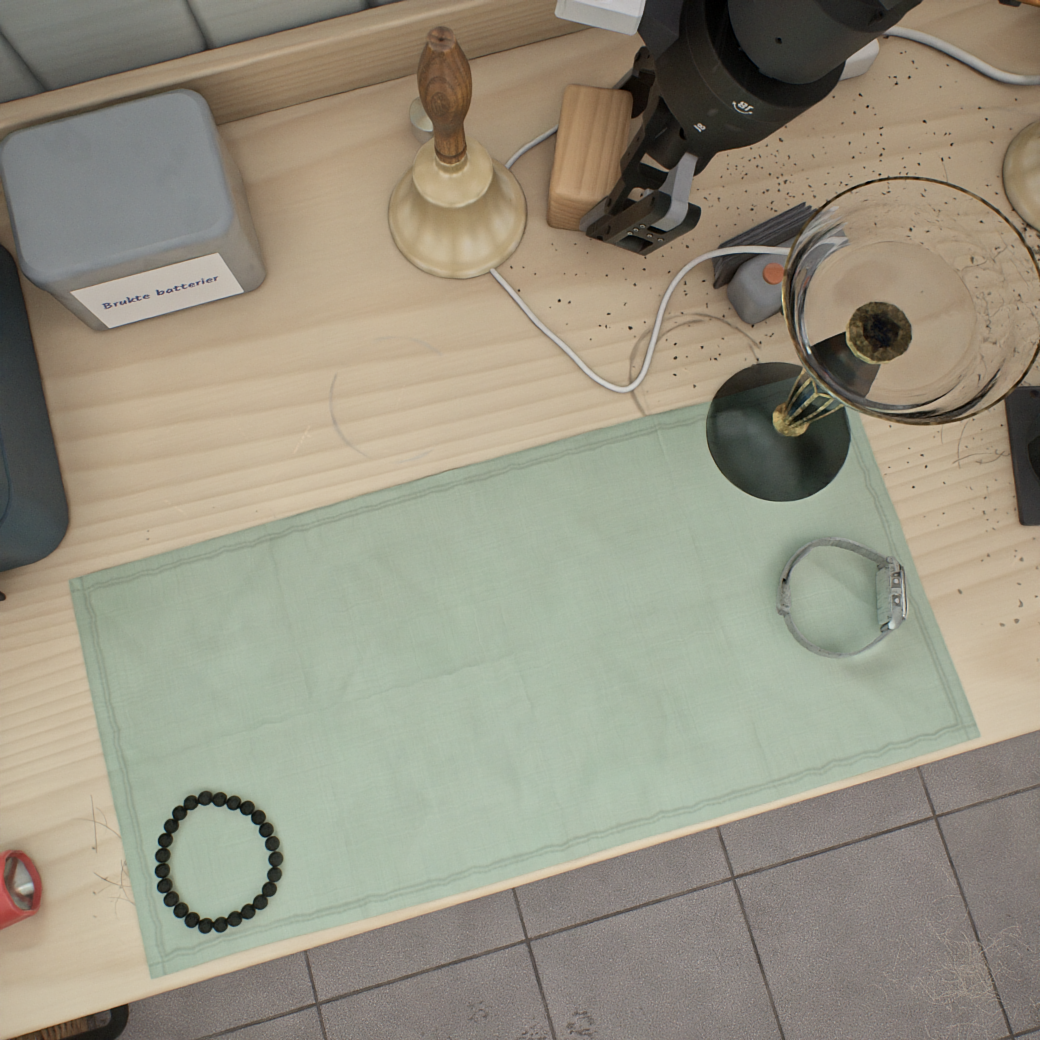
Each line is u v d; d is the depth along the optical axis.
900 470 0.562
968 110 0.601
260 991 1.357
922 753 0.533
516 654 0.542
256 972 1.361
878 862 1.384
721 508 0.557
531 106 0.603
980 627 0.546
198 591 0.550
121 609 0.548
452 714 0.537
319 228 0.589
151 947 0.517
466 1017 1.350
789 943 1.365
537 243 0.587
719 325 0.578
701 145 0.464
